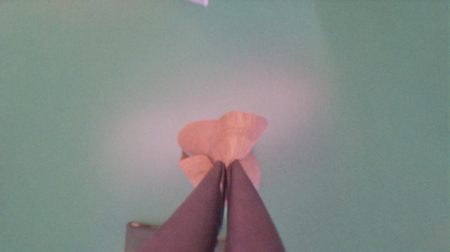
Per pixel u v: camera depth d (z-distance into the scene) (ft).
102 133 1.448
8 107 2.023
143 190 1.303
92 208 1.574
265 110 0.753
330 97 0.434
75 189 1.654
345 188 0.415
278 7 0.536
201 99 0.992
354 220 0.355
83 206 1.624
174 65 1.058
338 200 0.456
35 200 1.944
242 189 0.185
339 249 0.433
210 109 0.967
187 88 1.034
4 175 2.178
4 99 2.045
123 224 1.421
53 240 1.860
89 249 1.627
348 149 0.382
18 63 1.867
